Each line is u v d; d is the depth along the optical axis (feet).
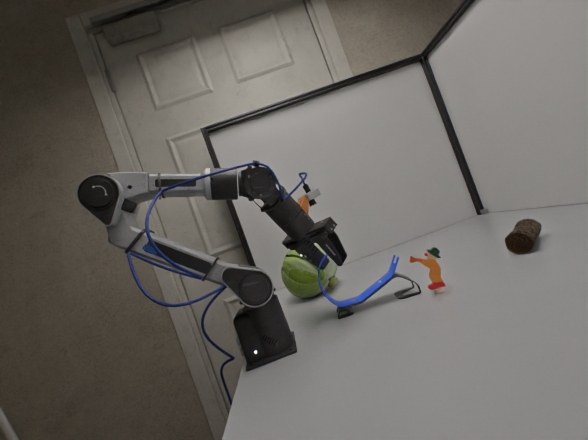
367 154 3.426
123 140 3.682
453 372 0.922
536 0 2.131
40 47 3.687
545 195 2.599
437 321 1.281
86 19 3.705
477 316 1.202
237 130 3.367
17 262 3.601
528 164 2.654
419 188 3.440
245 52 3.817
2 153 3.633
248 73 3.827
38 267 3.608
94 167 3.667
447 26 2.913
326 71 3.867
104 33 3.644
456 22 2.868
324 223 1.577
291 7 3.876
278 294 3.057
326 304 2.110
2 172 3.626
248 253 3.276
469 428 0.706
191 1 3.814
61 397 3.572
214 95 3.806
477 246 2.188
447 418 0.758
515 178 2.841
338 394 1.021
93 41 3.745
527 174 2.699
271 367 1.420
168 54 3.785
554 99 2.249
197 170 3.750
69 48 3.700
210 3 3.839
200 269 1.500
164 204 3.742
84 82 3.694
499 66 2.593
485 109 2.897
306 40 3.870
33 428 3.550
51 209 3.634
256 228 3.340
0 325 3.572
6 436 2.889
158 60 3.774
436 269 1.580
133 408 3.598
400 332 1.303
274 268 3.334
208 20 3.832
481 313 1.214
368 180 3.416
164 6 3.717
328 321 1.758
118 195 1.394
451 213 3.447
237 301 3.735
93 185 1.373
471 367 0.915
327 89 3.363
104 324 3.615
